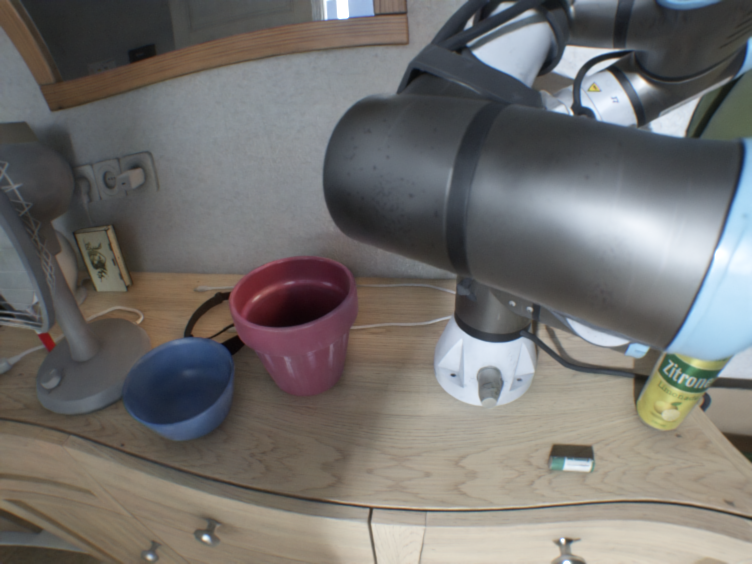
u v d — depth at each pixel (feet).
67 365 1.474
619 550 1.068
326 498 1.097
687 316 0.287
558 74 1.498
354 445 1.275
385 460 1.214
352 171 0.502
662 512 0.899
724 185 0.258
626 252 0.310
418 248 0.498
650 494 0.941
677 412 1.030
